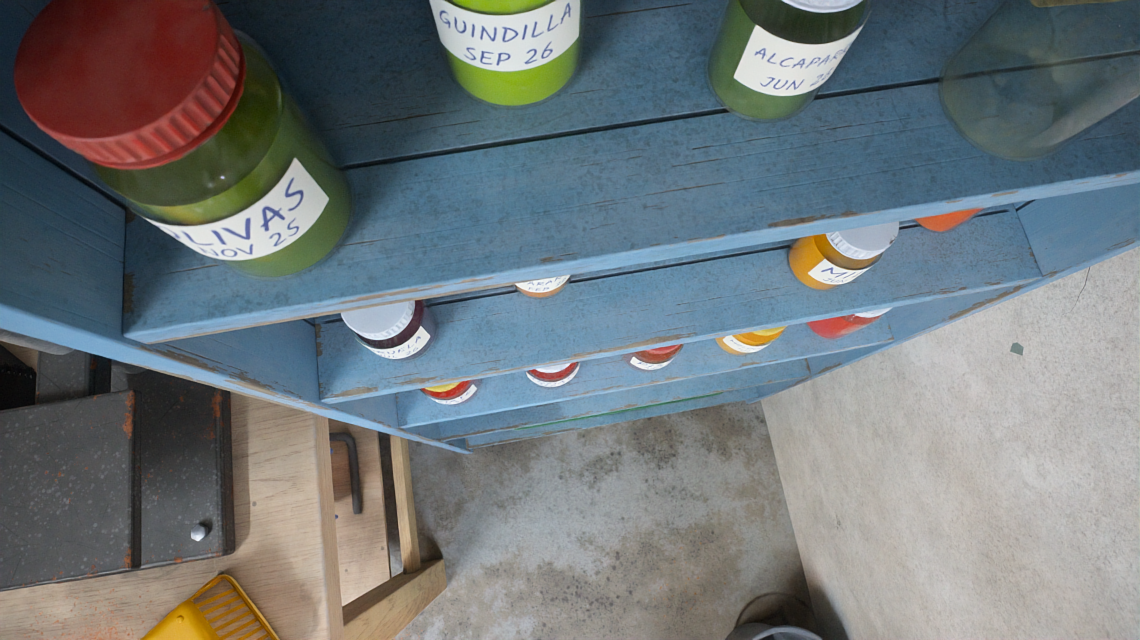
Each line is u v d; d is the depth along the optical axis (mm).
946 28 376
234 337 442
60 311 280
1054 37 375
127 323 321
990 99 362
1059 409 683
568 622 1510
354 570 1313
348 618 879
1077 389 654
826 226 347
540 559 1550
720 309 615
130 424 594
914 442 978
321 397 588
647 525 1575
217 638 623
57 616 694
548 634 1502
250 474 741
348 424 1400
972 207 360
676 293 620
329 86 361
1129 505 611
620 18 376
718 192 344
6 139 263
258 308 323
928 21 377
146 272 329
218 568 711
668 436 1637
